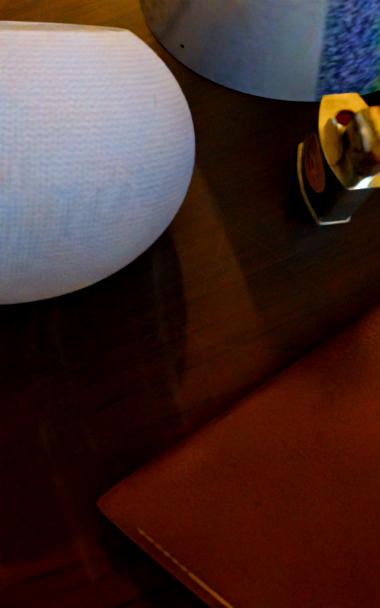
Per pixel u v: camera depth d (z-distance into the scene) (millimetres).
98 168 167
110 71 173
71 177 164
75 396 225
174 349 231
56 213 166
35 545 208
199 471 201
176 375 228
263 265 241
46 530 210
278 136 257
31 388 226
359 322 222
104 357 230
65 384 226
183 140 190
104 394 226
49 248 170
